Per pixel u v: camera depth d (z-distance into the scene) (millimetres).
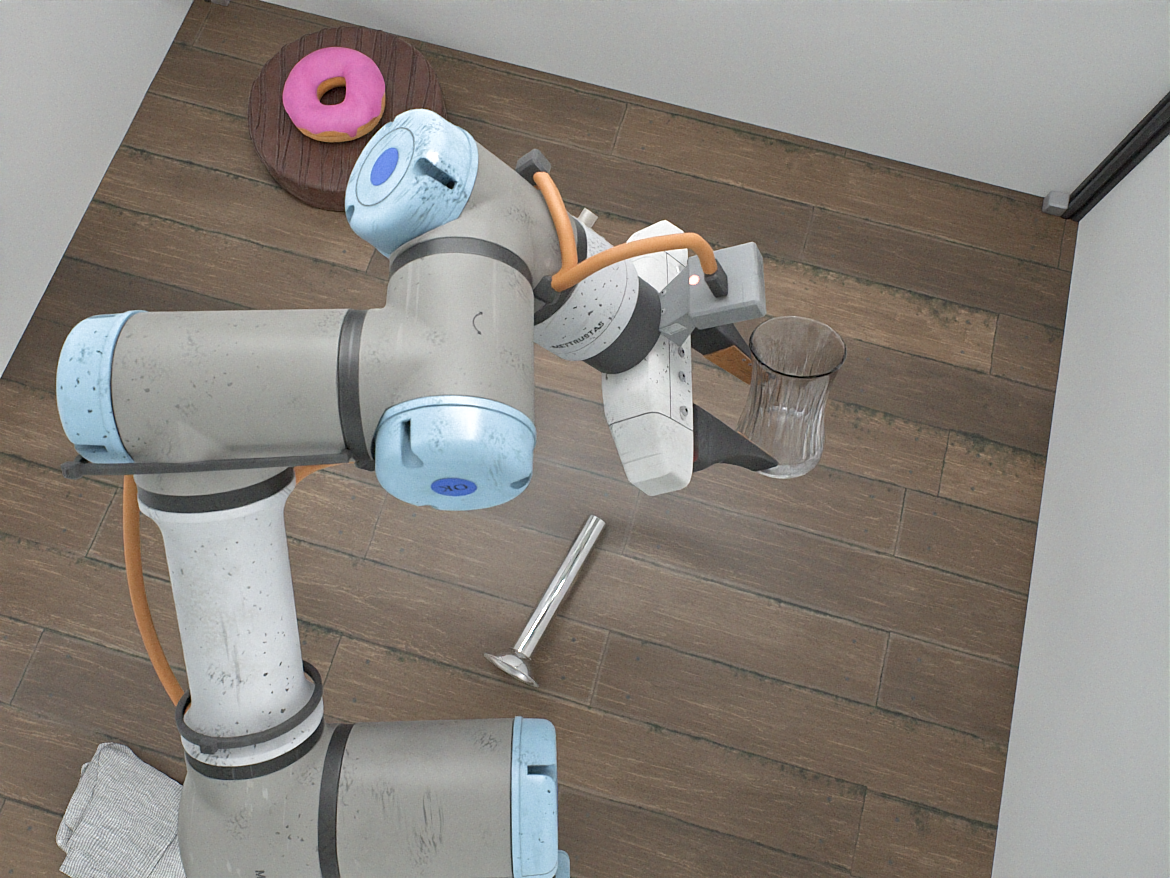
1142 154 877
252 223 976
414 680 838
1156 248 812
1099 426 826
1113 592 730
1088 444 837
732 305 458
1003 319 959
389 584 864
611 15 930
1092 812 677
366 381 357
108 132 978
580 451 907
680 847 800
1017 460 913
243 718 412
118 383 355
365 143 954
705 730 830
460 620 855
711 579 871
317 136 933
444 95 1029
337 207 971
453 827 423
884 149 1003
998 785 821
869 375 937
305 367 357
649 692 839
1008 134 930
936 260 978
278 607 409
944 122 940
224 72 1032
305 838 421
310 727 430
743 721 833
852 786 818
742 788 816
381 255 967
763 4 862
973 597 871
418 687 837
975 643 858
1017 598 871
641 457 496
